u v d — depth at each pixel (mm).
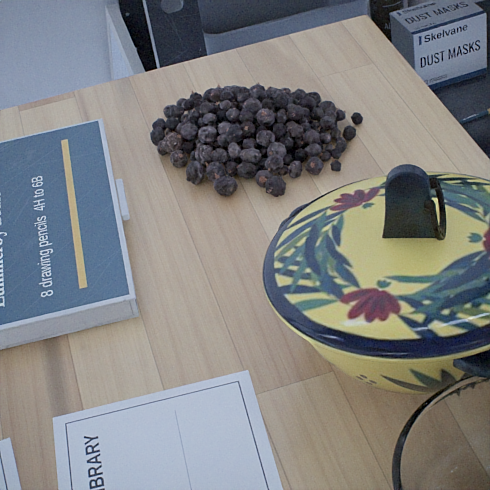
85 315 600
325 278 499
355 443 516
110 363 582
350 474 502
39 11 2133
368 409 532
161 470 519
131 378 571
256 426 532
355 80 771
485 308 469
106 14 2144
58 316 595
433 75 2068
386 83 762
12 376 585
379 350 466
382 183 557
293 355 568
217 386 557
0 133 783
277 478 506
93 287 609
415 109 731
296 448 519
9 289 618
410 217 501
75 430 547
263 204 673
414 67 2046
